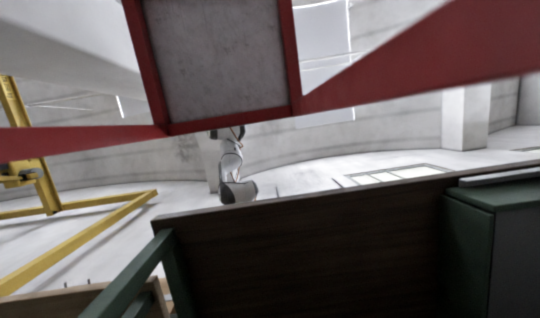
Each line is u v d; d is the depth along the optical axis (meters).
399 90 0.114
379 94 0.133
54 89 4.540
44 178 2.778
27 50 0.609
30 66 0.718
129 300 0.380
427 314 0.654
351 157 3.879
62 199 4.142
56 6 0.593
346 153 4.173
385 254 0.609
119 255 1.707
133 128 0.395
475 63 0.073
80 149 0.276
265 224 0.586
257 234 0.592
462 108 3.018
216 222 0.583
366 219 0.585
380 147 3.978
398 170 2.811
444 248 0.580
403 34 0.104
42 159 2.770
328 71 3.901
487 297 0.486
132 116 4.277
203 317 0.650
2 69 0.707
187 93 0.546
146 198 2.737
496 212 0.447
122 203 3.201
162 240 0.518
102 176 4.892
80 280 1.457
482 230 0.464
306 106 0.351
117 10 0.871
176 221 0.582
